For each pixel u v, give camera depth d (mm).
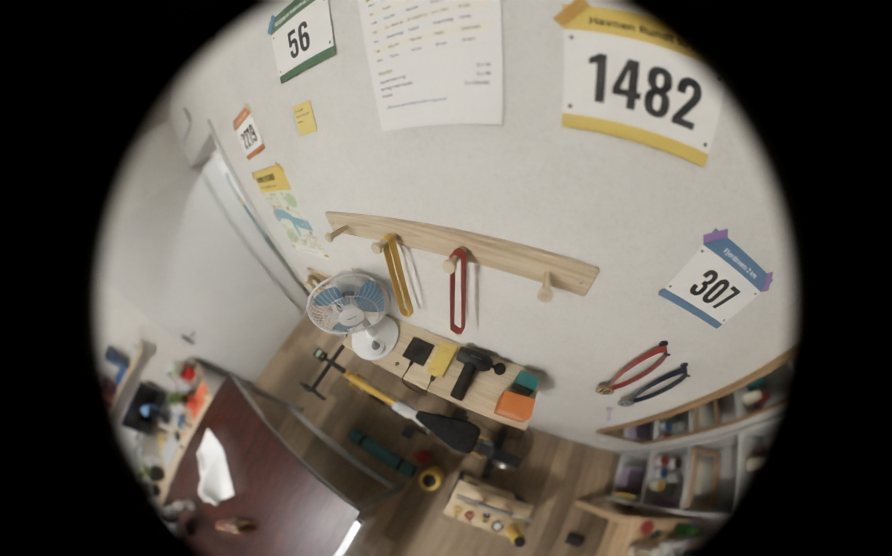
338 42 165
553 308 450
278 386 1822
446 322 735
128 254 465
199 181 851
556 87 156
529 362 693
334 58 191
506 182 291
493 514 844
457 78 188
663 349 332
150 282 682
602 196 233
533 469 1290
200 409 934
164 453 603
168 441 682
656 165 159
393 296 766
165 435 715
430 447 1479
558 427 1238
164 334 903
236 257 1402
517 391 678
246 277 1553
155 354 814
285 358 2034
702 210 151
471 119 230
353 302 562
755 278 129
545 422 1253
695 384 356
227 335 1453
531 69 150
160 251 720
